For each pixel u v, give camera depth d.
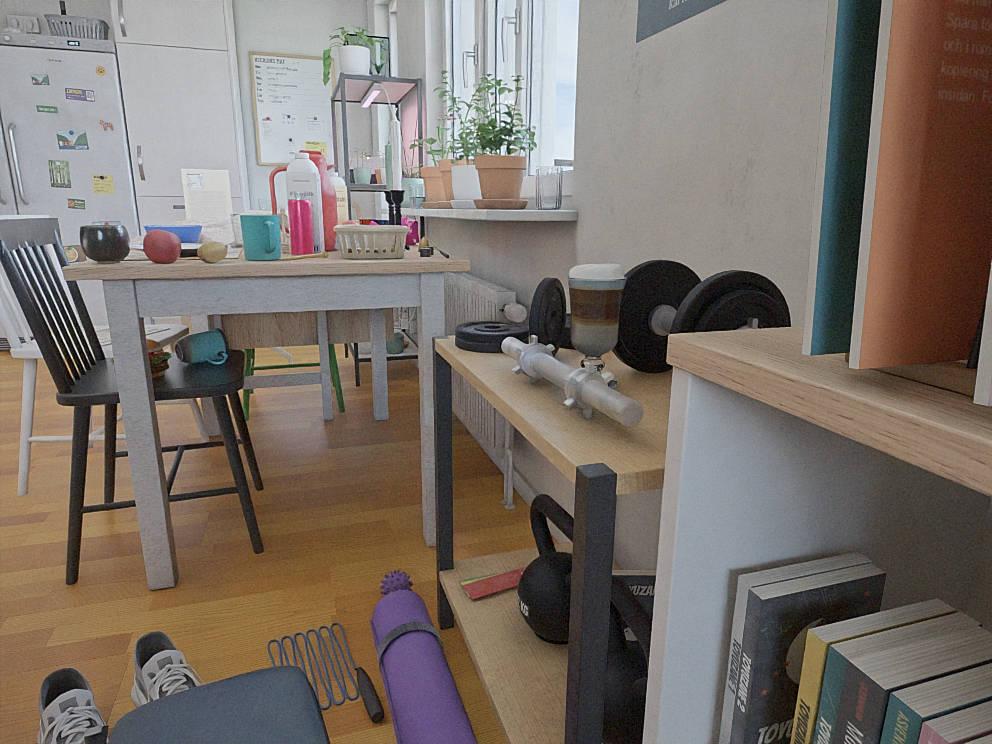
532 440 0.697
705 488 0.463
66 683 1.055
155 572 1.423
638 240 1.193
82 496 1.442
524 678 0.984
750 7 0.870
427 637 1.127
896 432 0.278
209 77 3.732
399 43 3.363
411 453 2.253
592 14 1.303
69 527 1.439
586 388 0.700
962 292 0.310
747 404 0.456
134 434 1.338
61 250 1.610
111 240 1.232
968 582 0.590
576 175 1.428
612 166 1.268
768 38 0.842
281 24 4.302
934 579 0.573
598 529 0.580
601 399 0.665
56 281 1.562
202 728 0.752
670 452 0.463
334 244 1.665
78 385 1.448
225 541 1.650
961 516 0.563
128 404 1.320
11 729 1.053
